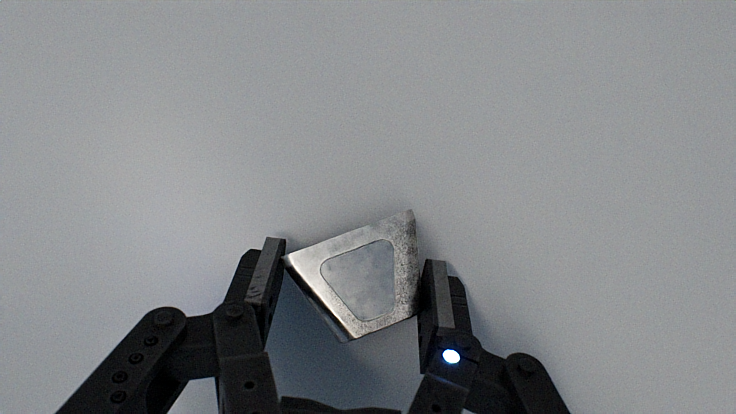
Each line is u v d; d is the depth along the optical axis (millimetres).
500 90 221
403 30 221
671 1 230
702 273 219
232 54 216
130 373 133
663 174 222
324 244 179
